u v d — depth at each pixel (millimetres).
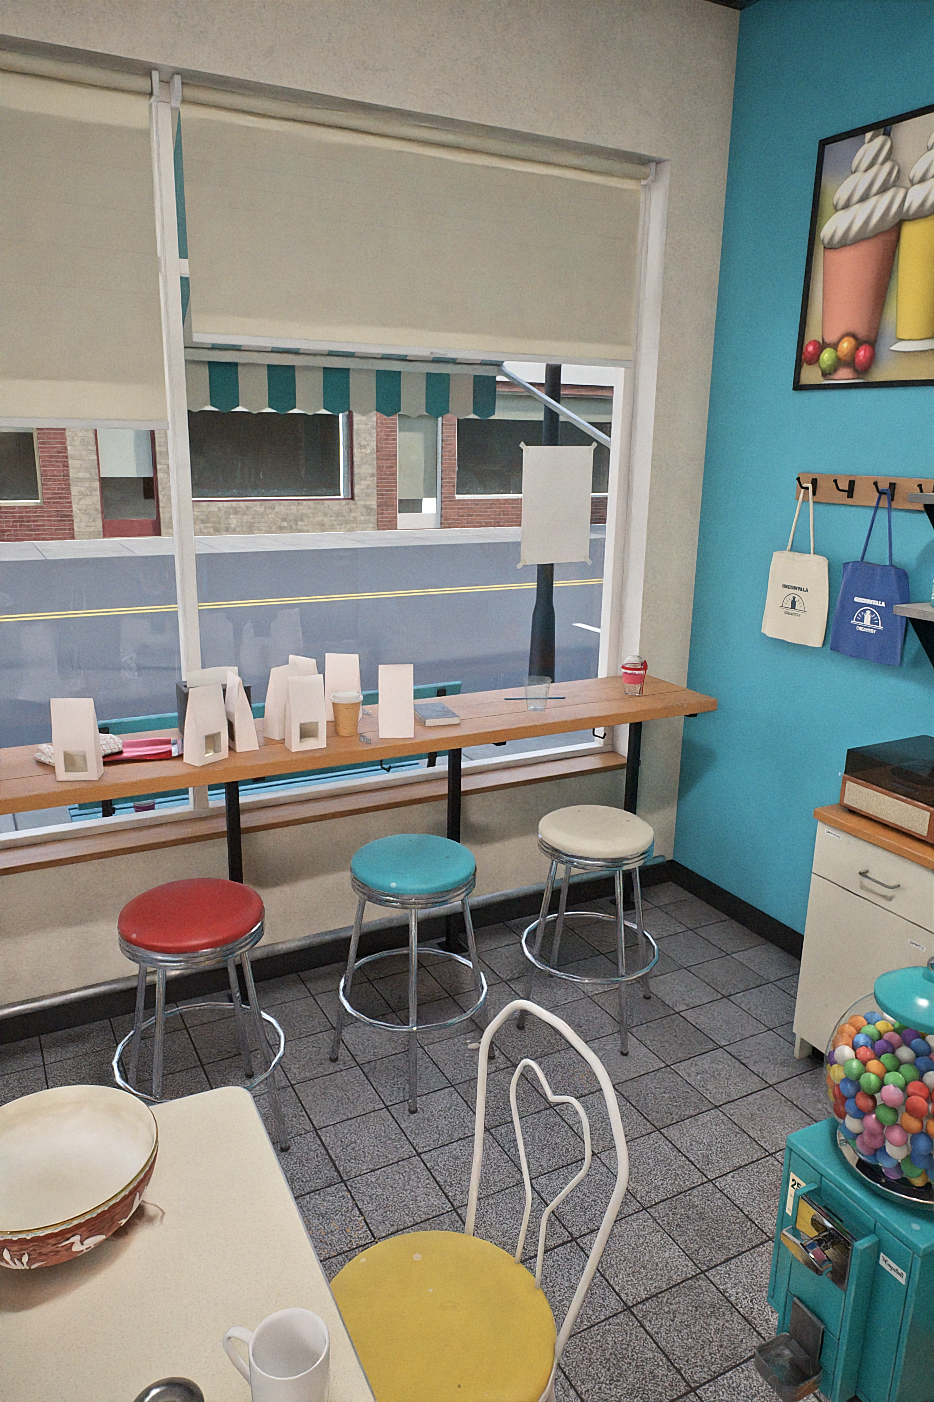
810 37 2996
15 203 2481
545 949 3491
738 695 3583
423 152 2940
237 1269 1230
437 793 3392
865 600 2970
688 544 3670
